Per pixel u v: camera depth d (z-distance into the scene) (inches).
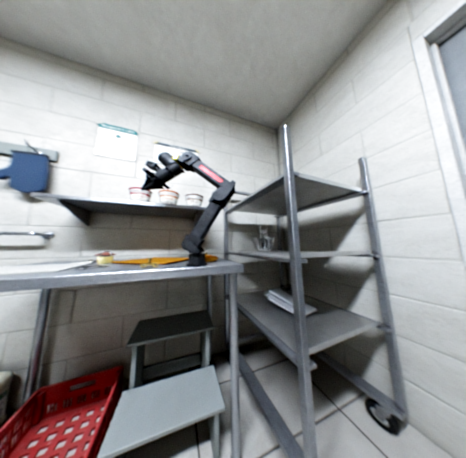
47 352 26.79
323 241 36.56
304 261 16.89
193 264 19.65
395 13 25.49
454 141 20.40
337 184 23.27
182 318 30.01
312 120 40.89
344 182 32.36
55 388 24.00
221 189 20.56
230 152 47.13
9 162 28.49
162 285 34.96
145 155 37.69
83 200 23.74
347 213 31.56
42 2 26.57
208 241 40.44
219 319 38.59
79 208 28.13
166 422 17.61
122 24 29.29
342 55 33.78
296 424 22.47
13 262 26.83
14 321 25.88
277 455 19.18
